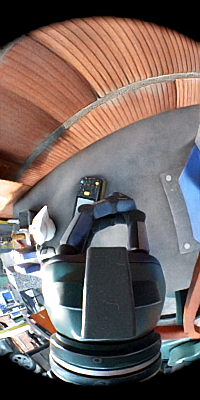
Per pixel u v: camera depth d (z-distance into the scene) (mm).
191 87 113
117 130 277
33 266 339
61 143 288
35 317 788
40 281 1080
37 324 645
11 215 845
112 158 274
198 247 149
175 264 173
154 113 226
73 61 77
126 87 152
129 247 76
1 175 254
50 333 536
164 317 664
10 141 203
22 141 224
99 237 265
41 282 1084
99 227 109
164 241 194
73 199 320
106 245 253
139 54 65
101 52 65
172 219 192
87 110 203
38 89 113
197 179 94
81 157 327
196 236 136
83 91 150
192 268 152
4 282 2865
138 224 90
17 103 119
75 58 71
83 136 283
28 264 360
